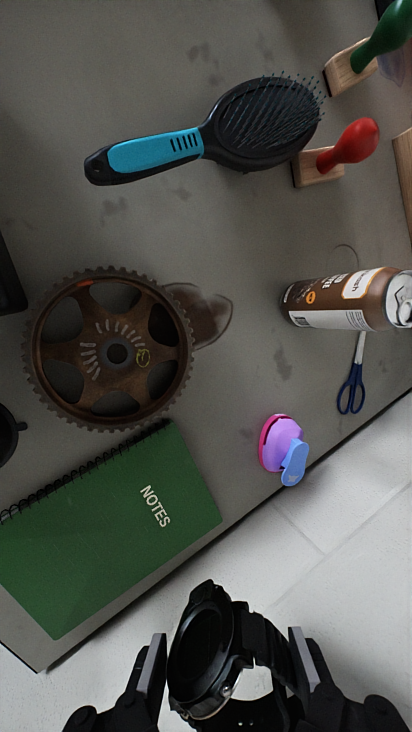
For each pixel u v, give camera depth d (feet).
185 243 0.944
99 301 0.879
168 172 0.886
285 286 1.117
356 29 1.035
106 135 0.808
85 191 0.814
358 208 1.181
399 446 1.272
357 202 1.173
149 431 0.976
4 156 0.734
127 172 0.730
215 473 1.152
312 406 1.282
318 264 1.156
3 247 0.710
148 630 1.034
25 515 0.873
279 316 1.132
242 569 1.086
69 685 0.984
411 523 0.983
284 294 1.073
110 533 0.987
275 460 1.149
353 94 1.077
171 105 0.856
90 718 0.396
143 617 1.082
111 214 0.849
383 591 0.855
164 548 1.080
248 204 1.001
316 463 1.382
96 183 0.732
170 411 1.031
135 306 0.832
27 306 0.791
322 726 0.363
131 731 0.376
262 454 1.183
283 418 1.201
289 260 1.103
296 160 0.993
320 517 1.136
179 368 0.932
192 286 0.979
